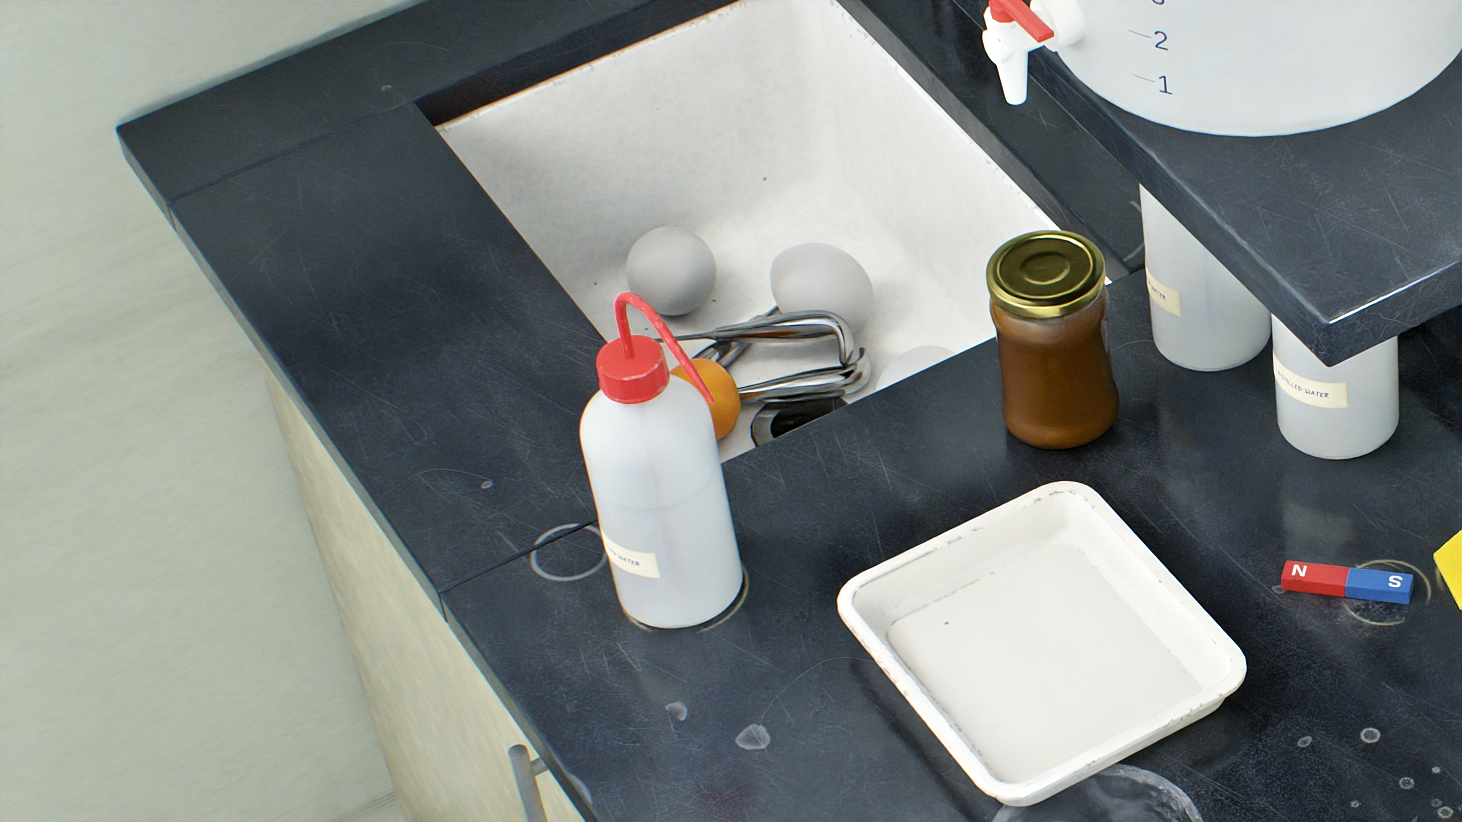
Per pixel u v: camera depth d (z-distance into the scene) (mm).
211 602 2811
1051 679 2090
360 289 2357
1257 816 2017
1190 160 1802
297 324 2335
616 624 2138
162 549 2753
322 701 2937
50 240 2536
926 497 2202
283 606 2855
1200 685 2083
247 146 2465
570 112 2573
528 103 2548
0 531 2657
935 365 2284
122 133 2481
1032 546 2163
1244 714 2070
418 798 2910
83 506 2687
